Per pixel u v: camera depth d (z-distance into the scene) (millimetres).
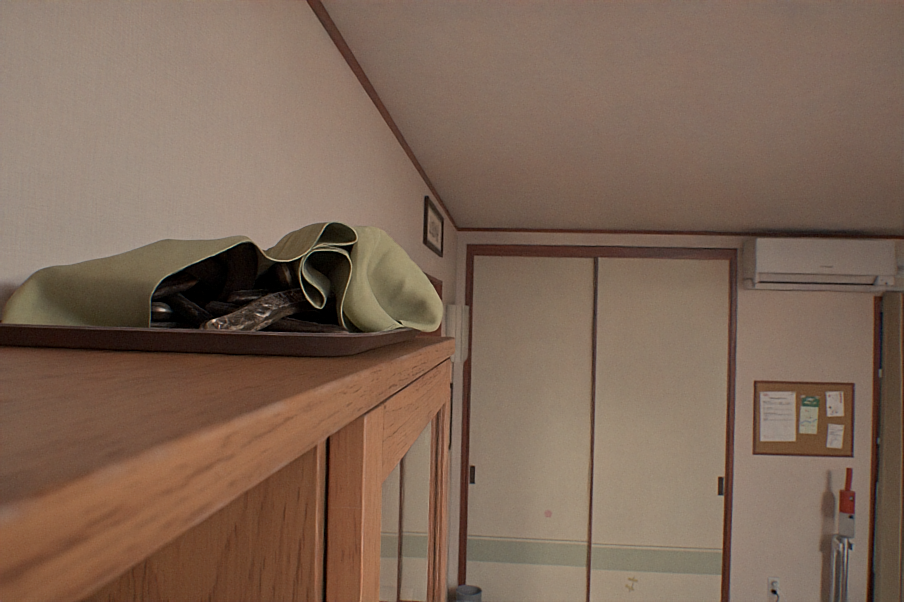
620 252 4102
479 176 2634
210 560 313
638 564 4042
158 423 148
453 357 3616
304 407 208
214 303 456
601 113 1772
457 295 4186
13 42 457
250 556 312
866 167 2267
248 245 431
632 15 1185
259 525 312
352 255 488
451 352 723
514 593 4141
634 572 4043
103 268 407
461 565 4133
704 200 3014
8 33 452
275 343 364
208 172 770
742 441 3998
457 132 2001
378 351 444
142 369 272
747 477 3988
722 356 4034
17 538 85
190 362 314
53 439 126
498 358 4196
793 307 3994
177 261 400
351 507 318
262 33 921
